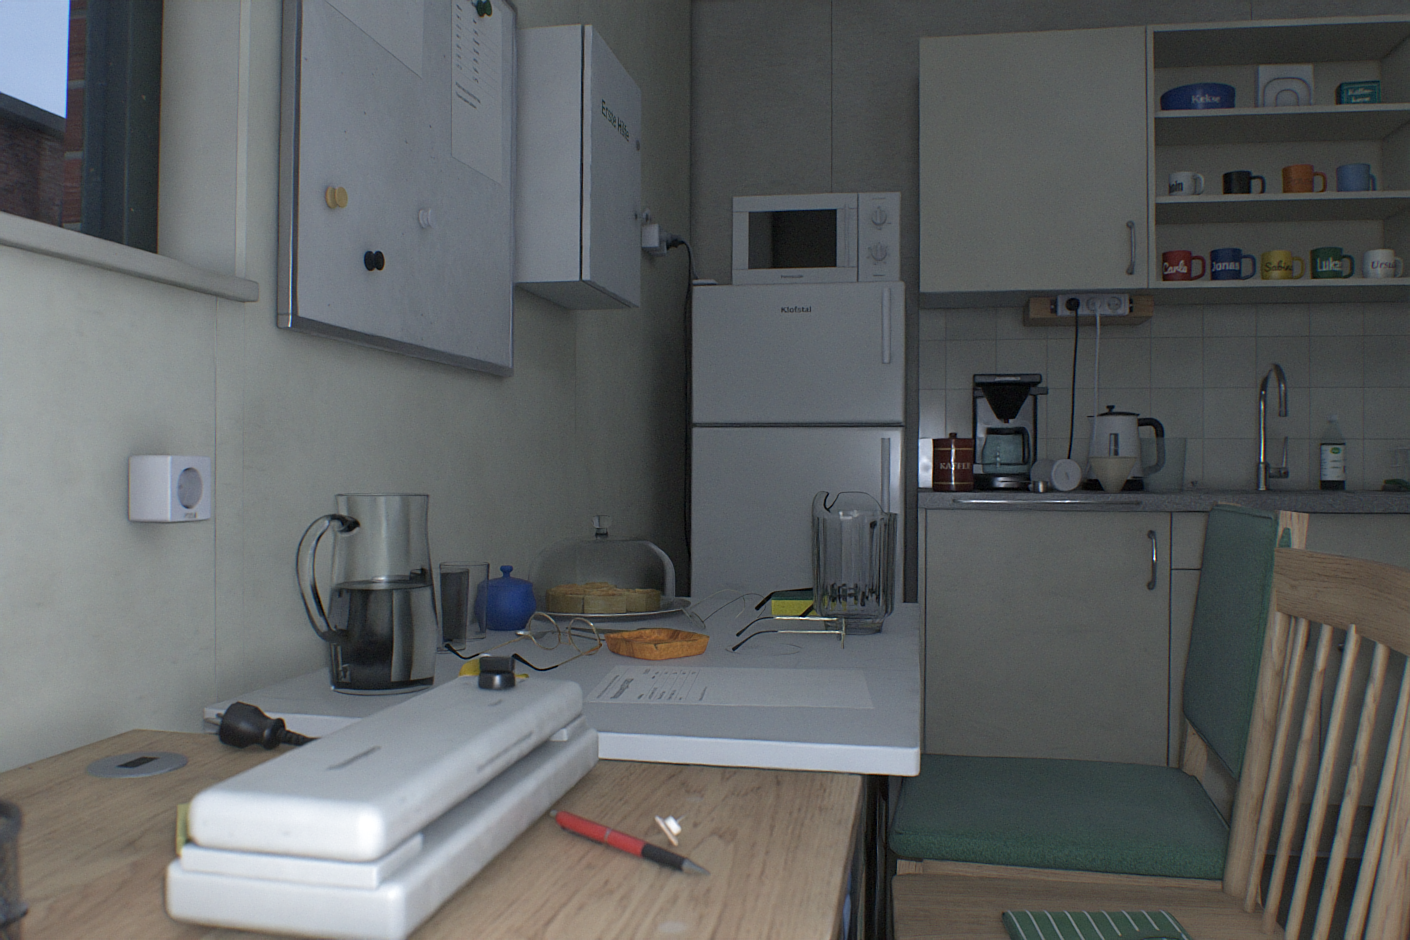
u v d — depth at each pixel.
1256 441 3.230
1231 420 3.243
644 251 2.974
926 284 3.097
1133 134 2.990
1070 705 2.784
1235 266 3.015
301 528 1.327
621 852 0.697
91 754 0.910
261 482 1.244
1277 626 1.317
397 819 0.559
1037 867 1.482
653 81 3.060
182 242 1.225
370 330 1.460
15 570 0.895
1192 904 1.298
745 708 1.118
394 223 1.524
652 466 3.076
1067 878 1.473
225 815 0.554
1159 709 2.743
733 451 2.893
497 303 1.901
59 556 0.944
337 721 1.064
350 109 1.400
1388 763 1.013
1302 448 3.205
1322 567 1.213
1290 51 3.095
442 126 1.673
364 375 1.478
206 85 1.220
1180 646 2.734
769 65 3.515
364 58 1.433
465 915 0.595
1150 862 1.428
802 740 0.987
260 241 1.238
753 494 2.883
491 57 1.860
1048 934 1.194
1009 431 3.077
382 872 0.543
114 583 1.011
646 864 0.676
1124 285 2.995
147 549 1.056
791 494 2.864
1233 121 3.008
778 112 3.509
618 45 2.704
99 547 0.992
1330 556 1.196
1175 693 2.736
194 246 1.222
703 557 2.908
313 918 0.544
